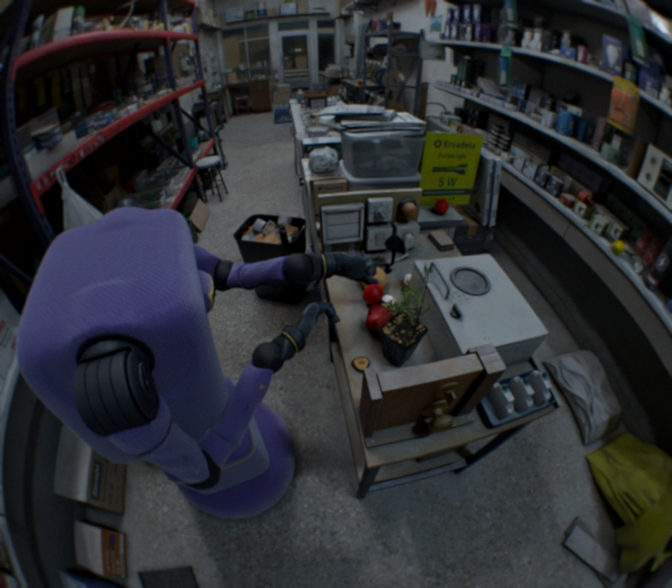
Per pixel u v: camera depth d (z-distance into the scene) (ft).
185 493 3.201
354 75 16.212
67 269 1.266
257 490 3.284
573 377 4.459
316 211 3.611
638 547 1.590
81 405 0.874
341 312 2.840
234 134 16.424
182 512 3.418
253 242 5.175
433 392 1.678
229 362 5.306
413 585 2.812
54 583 1.023
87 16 2.852
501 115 6.548
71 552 2.111
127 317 1.138
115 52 5.161
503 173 5.684
